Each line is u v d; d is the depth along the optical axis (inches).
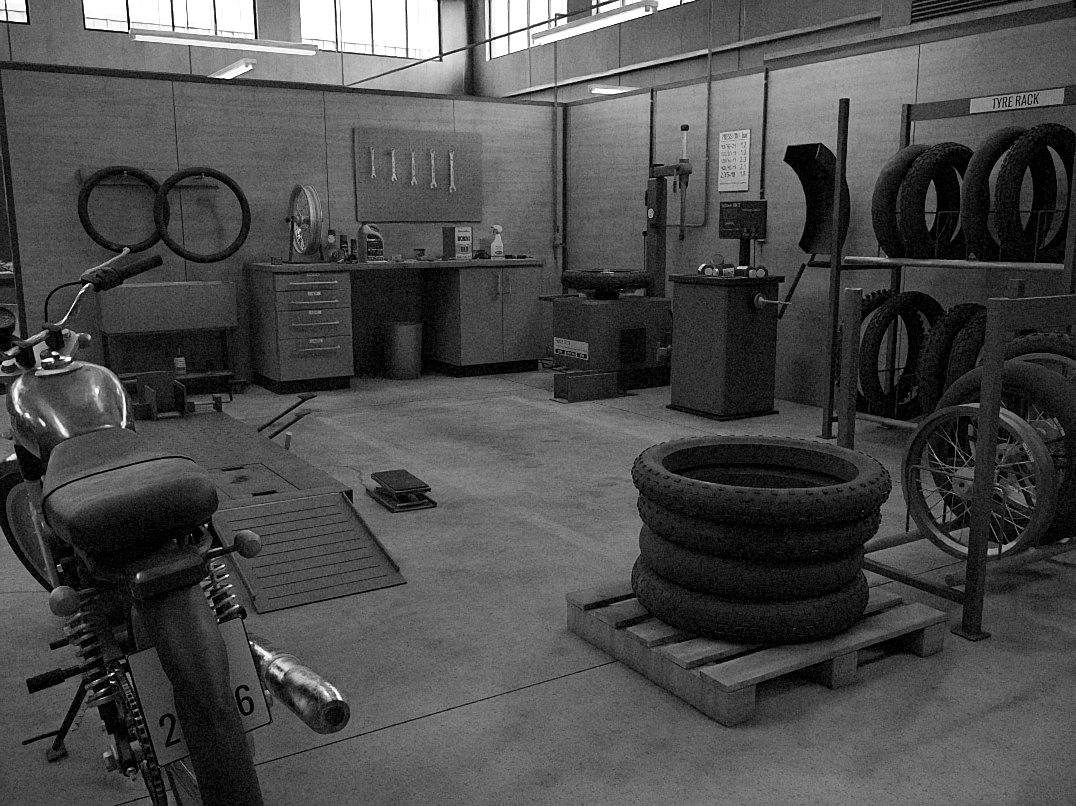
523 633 114.57
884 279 232.23
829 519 96.11
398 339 296.80
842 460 110.97
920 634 107.63
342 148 297.01
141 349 275.86
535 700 98.51
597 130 322.07
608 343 273.23
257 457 170.62
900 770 85.73
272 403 261.17
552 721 94.36
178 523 61.81
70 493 63.93
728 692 92.37
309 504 144.39
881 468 104.53
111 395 85.47
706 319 237.27
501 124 323.79
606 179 320.67
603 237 325.36
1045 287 199.16
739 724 93.67
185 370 272.77
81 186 261.44
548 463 195.20
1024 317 109.22
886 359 224.99
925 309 208.47
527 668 105.58
